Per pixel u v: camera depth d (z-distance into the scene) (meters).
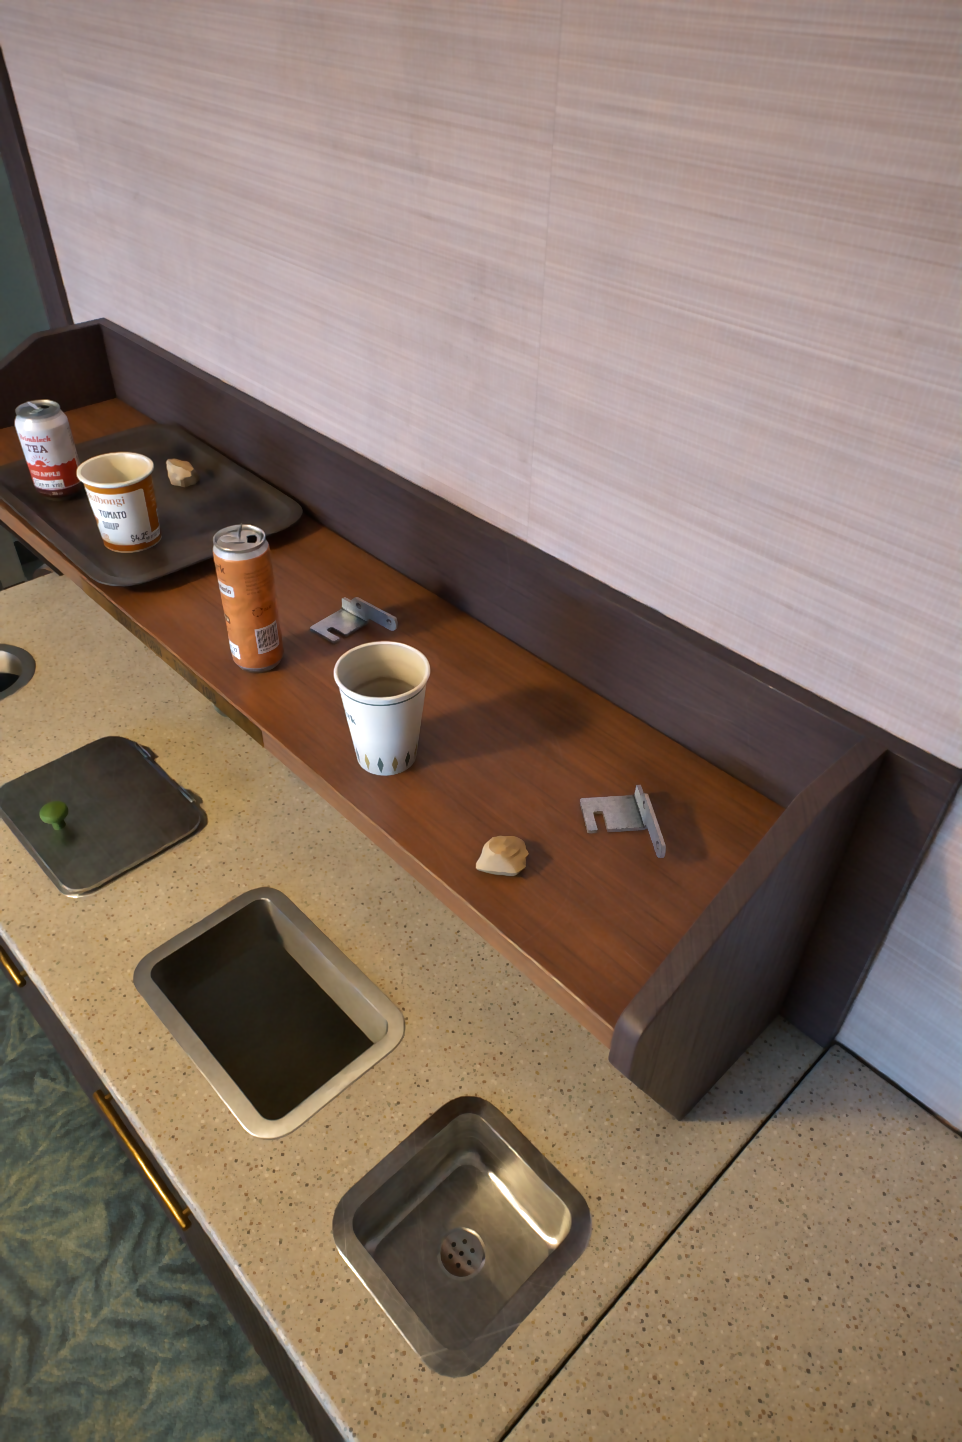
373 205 0.993
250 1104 0.971
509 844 0.837
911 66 0.596
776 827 0.748
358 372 1.136
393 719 0.878
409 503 1.141
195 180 1.208
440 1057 1.014
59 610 1.633
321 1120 0.960
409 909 1.161
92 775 1.317
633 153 0.754
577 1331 0.826
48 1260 1.705
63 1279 1.683
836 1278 0.861
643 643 0.953
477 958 1.108
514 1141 0.946
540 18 0.763
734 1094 0.988
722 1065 0.974
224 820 1.268
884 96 0.613
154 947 1.114
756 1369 0.808
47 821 1.217
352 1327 0.825
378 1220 0.947
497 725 0.996
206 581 1.197
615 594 0.970
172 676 1.501
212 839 1.242
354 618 1.133
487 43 0.808
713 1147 0.946
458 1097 0.980
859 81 0.619
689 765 0.954
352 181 1.000
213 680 1.046
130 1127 1.425
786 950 0.916
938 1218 0.902
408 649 0.916
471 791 0.921
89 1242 1.727
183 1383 1.570
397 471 1.167
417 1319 0.829
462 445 1.056
